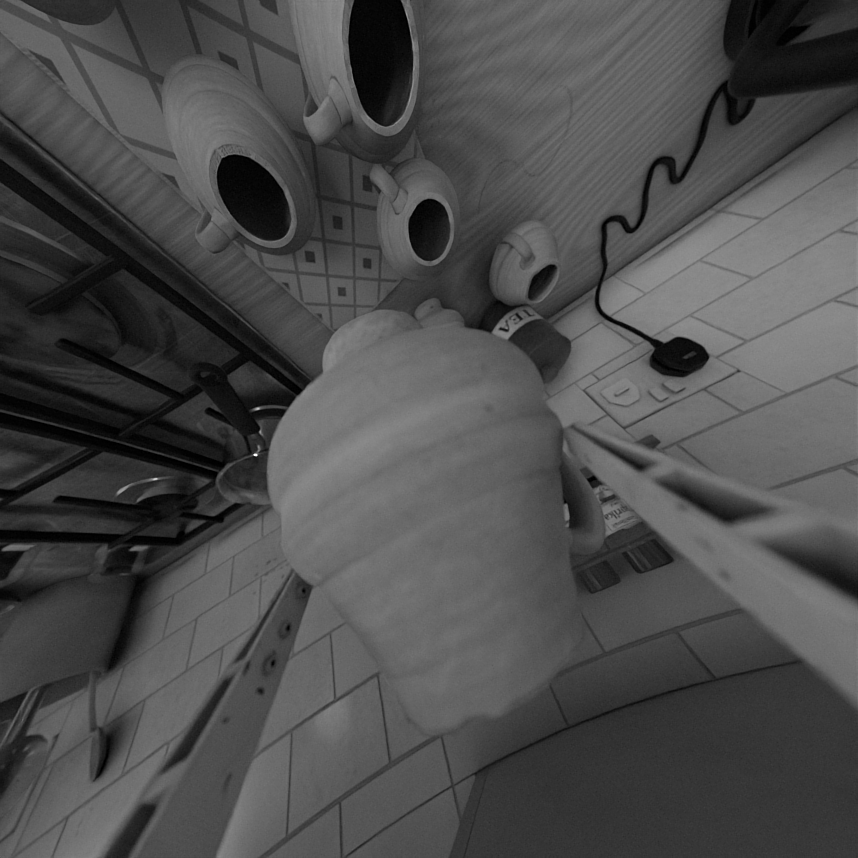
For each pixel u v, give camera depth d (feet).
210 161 0.661
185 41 0.780
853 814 0.560
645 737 0.862
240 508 2.126
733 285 1.517
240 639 1.766
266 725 1.500
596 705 1.072
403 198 0.862
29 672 1.774
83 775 1.808
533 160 1.202
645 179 1.466
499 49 0.973
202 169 0.689
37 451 1.334
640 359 1.510
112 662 2.085
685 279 1.623
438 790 1.151
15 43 0.750
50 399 1.203
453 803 1.124
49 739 2.008
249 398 1.457
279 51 0.820
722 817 0.600
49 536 1.588
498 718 1.151
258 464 1.638
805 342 1.314
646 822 0.639
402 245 0.921
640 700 1.045
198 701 1.708
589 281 1.784
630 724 0.944
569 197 1.365
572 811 0.738
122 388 1.241
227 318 1.166
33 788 1.900
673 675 1.040
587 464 0.208
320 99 0.742
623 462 0.166
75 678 2.040
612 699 1.064
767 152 1.660
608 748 0.881
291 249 0.890
